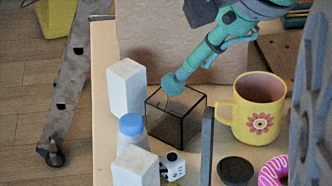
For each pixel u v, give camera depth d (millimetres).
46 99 2372
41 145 2043
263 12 504
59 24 2723
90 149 2131
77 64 1794
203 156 738
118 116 991
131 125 818
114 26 1231
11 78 2491
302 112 114
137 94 956
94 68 1111
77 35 1720
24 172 2048
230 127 968
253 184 866
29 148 2144
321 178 100
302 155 109
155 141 945
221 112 999
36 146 2056
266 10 501
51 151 2001
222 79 1055
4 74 2515
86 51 1760
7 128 2235
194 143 939
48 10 2689
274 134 921
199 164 901
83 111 2306
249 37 567
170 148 931
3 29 2807
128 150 784
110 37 1197
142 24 968
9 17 2895
